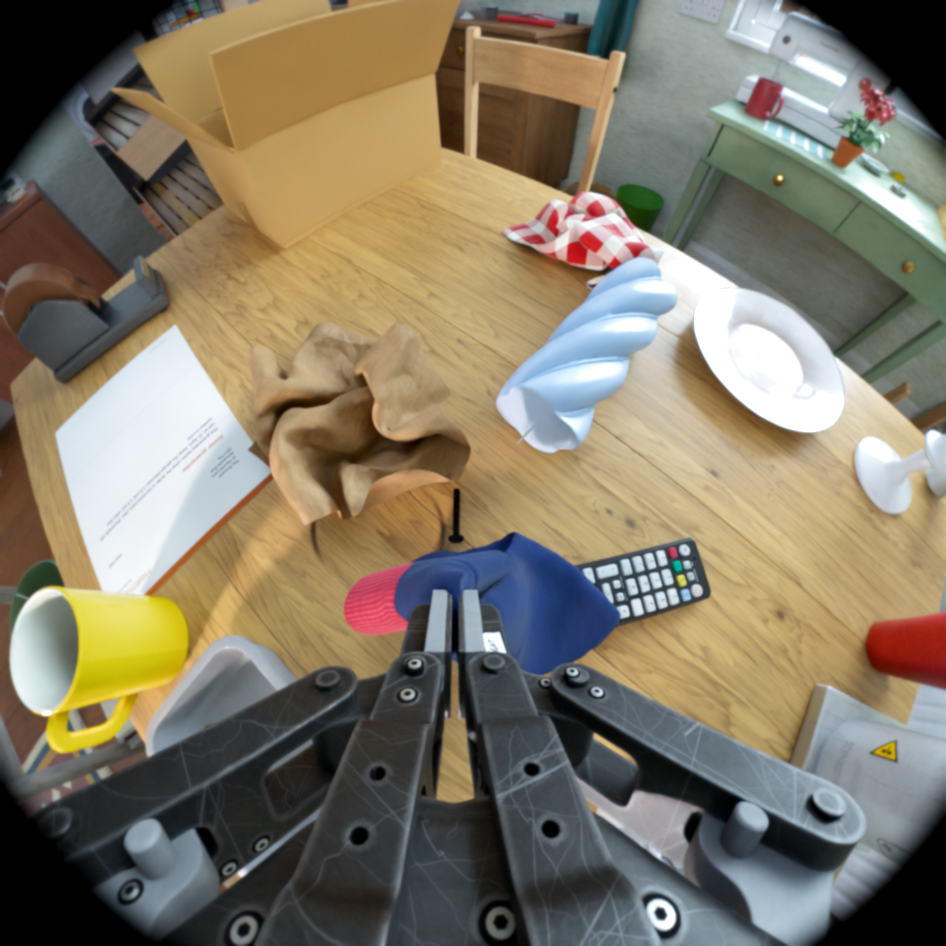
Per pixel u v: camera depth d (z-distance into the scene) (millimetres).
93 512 263
